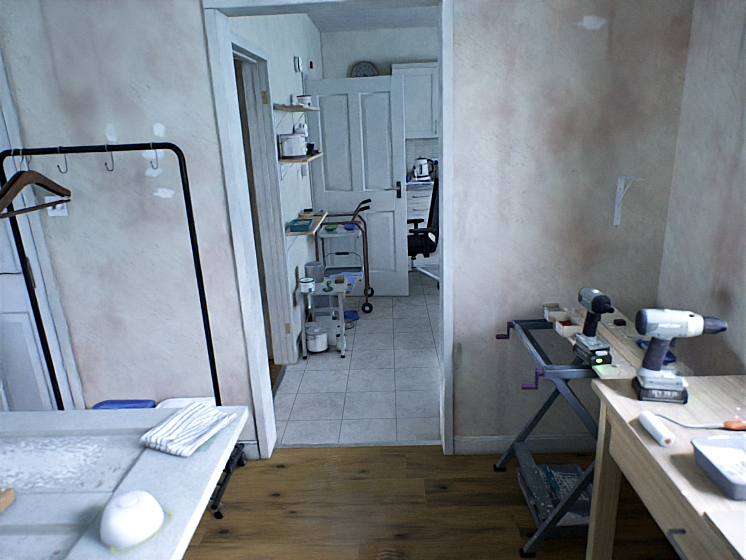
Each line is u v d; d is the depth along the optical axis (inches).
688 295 80.26
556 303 84.87
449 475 93.92
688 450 44.60
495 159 83.55
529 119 81.60
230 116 83.40
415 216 223.42
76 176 86.16
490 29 77.90
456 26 77.90
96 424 56.93
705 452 41.18
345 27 217.33
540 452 98.88
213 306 92.48
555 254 88.00
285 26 145.50
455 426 98.52
